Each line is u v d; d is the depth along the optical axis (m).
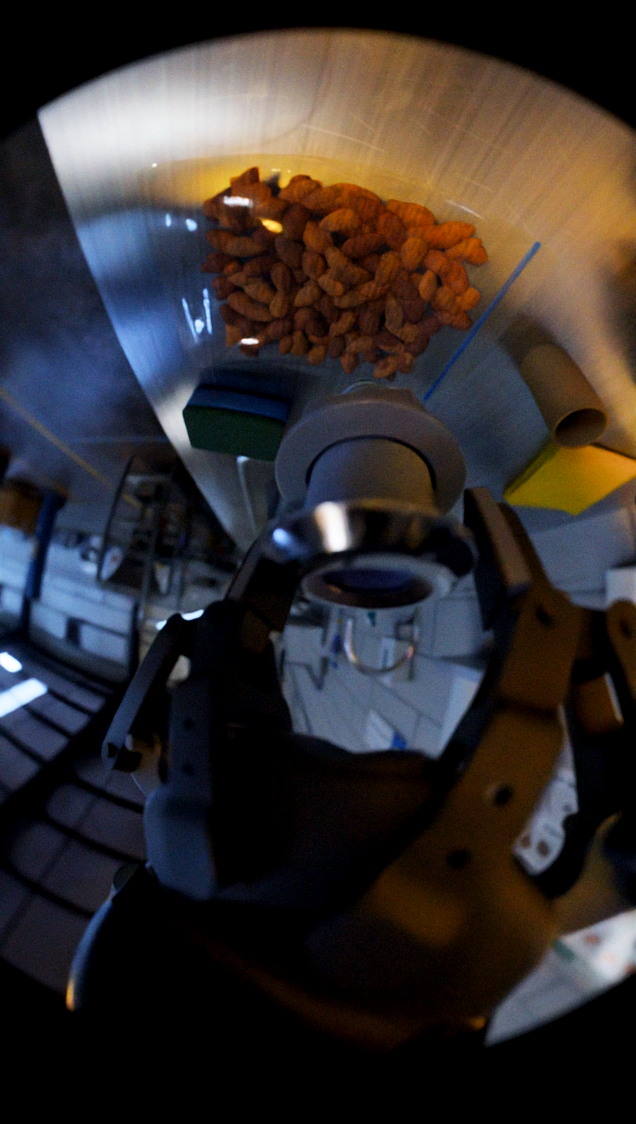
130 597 2.137
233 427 0.176
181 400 0.170
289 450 0.067
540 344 0.068
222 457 0.280
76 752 2.673
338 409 0.053
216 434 0.185
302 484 0.081
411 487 0.054
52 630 6.525
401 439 0.058
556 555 0.326
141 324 0.081
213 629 0.054
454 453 0.058
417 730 0.619
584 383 0.053
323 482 0.060
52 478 1.978
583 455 0.126
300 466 0.073
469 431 0.178
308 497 0.066
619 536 0.186
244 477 0.328
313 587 0.066
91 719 3.936
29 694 3.249
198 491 2.610
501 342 0.082
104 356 0.620
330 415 0.055
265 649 0.067
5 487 1.794
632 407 0.056
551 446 0.148
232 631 0.054
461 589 0.616
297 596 2.427
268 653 0.066
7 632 4.224
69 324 0.331
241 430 0.180
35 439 1.054
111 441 1.431
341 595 0.074
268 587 0.070
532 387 0.088
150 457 1.781
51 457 1.448
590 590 0.238
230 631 0.053
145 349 0.104
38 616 6.311
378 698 0.939
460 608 0.604
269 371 0.146
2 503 1.709
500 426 0.157
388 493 0.051
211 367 0.137
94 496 2.824
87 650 7.077
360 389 0.090
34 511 2.444
